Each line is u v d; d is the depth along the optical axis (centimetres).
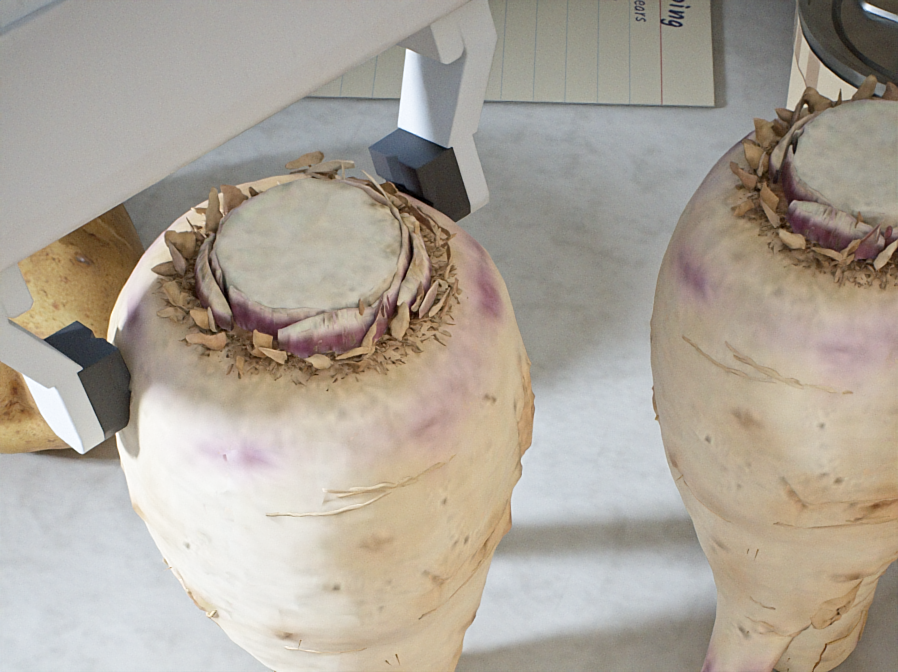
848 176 43.3
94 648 55.0
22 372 41.1
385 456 41.0
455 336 42.0
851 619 52.7
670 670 54.4
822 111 45.0
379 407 40.9
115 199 39.9
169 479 42.3
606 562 56.7
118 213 57.5
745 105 69.1
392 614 43.5
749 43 71.2
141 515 44.2
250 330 41.6
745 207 43.8
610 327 62.5
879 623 55.4
